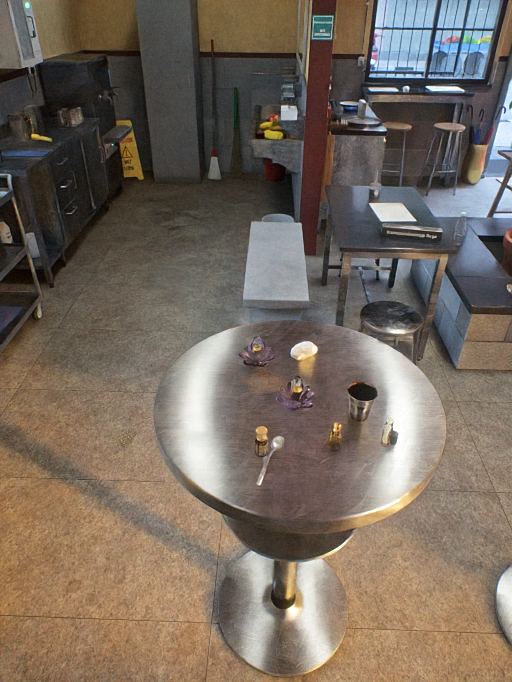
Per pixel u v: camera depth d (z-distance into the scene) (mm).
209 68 5414
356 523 960
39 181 3569
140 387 2769
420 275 3662
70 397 2696
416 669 1630
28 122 3827
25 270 3900
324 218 4432
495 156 6756
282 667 1609
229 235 4495
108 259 4072
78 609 1776
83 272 3882
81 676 1604
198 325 3286
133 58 5381
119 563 1920
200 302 3527
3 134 3783
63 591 1829
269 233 3415
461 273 2957
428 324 2840
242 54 5324
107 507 2127
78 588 1839
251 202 5199
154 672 1615
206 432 1120
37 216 3387
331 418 1160
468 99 5511
